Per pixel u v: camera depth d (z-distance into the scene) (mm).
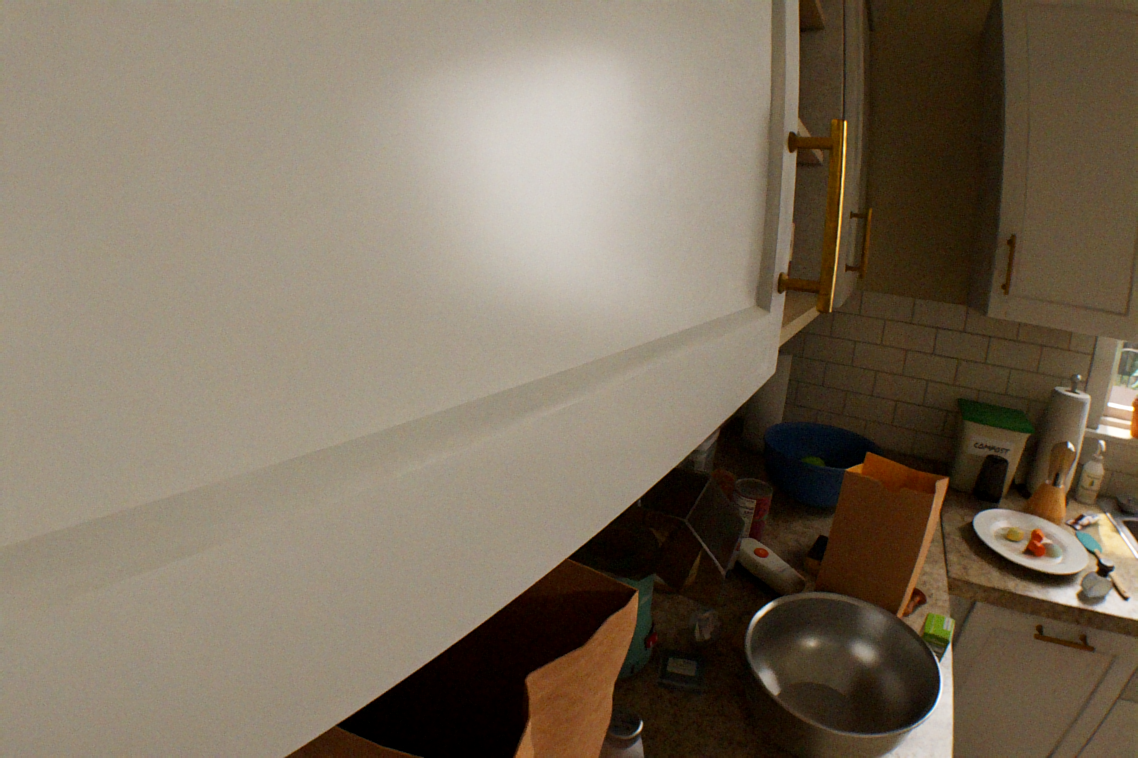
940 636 475
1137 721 501
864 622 562
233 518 66
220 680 62
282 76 66
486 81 100
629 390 159
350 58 74
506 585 122
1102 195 708
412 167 89
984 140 1015
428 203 94
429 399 103
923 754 420
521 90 109
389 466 88
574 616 302
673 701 553
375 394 91
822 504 972
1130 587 600
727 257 248
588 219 139
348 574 82
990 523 872
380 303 89
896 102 1176
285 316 75
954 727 747
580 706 249
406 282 93
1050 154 763
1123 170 669
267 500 71
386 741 438
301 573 74
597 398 143
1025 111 773
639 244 166
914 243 1219
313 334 79
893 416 1310
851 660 560
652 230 173
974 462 1029
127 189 52
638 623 588
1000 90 825
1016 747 660
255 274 69
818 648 589
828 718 498
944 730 445
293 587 73
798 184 823
